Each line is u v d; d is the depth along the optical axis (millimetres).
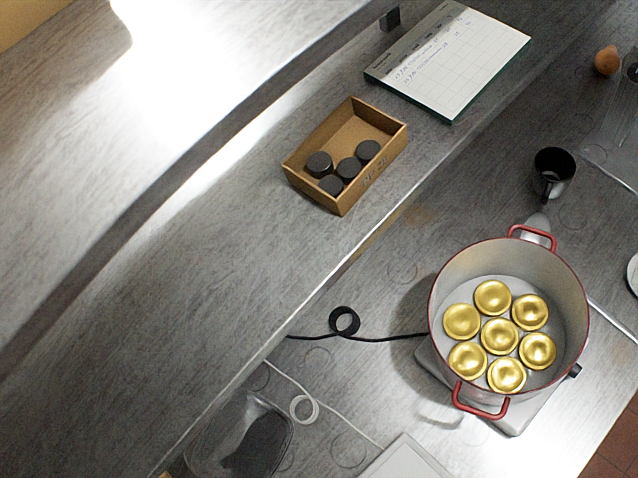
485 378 873
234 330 554
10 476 480
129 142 292
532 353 875
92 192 278
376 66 684
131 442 503
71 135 298
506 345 881
